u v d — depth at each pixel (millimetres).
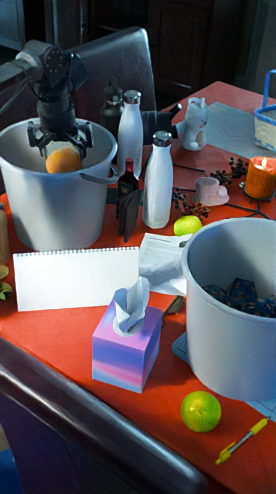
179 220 1389
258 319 863
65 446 801
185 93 3651
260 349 922
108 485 800
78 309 1210
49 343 1130
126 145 1558
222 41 3530
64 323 1176
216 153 1787
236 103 2100
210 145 1828
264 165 1527
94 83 1877
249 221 1074
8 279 1275
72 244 1335
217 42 3479
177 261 1352
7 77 986
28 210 1268
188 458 944
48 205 1242
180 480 675
